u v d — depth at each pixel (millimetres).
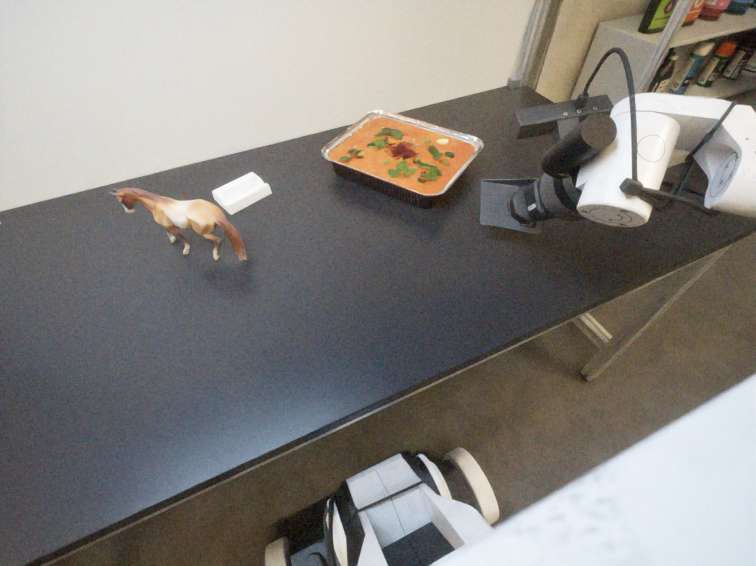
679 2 735
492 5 1002
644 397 1309
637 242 752
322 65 926
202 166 951
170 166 942
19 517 468
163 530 1087
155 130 870
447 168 849
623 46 1542
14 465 507
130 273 725
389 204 842
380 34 932
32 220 830
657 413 1273
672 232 768
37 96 740
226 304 673
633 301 1570
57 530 459
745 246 1758
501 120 1069
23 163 807
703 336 1458
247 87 889
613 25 1571
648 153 357
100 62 744
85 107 784
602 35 1605
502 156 954
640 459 65
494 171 914
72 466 505
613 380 1351
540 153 959
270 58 866
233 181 866
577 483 65
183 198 870
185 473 497
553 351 1429
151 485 489
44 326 650
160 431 532
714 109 341
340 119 1047
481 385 1348
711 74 1848
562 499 62
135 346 621
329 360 598
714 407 72
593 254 733
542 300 665
